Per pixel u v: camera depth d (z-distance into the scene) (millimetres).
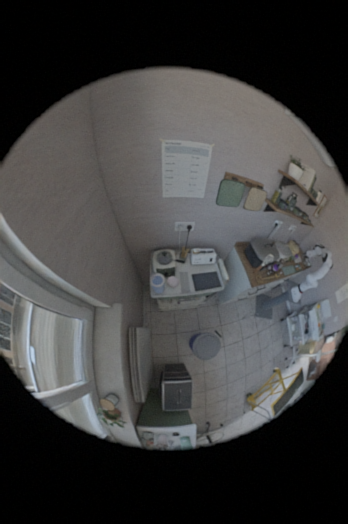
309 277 558
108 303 536
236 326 1269
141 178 503
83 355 313
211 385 772
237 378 765
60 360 173
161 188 567
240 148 329
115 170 438
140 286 1428
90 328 438
